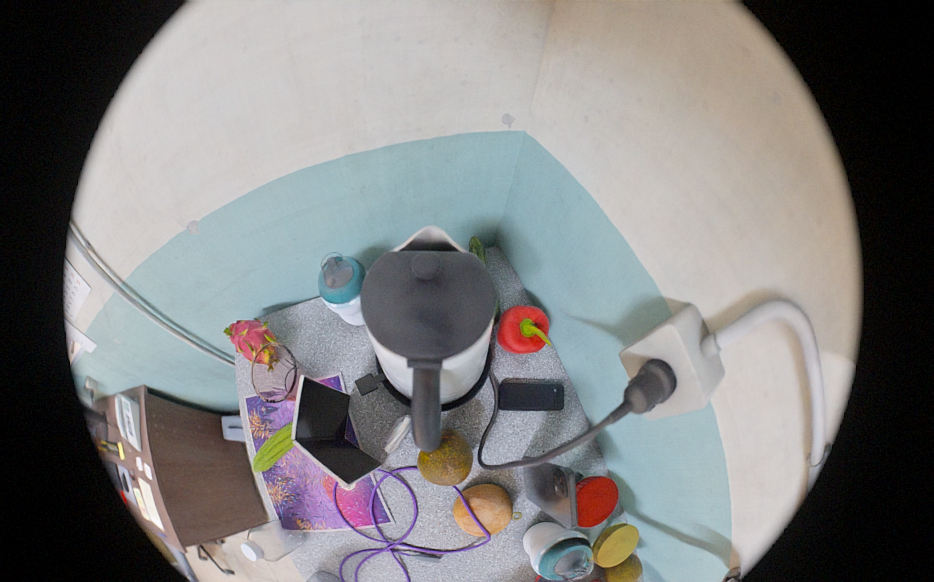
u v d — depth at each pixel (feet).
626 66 0.435
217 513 1.237
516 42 0.636
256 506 2.183
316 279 1.397
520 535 0.871
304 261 1.233
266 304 1.354
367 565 0.696
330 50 0.468
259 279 1.159
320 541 0.725
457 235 1.596
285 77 0.469
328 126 0.716
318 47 0.438
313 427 0.763
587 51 0.519
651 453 0.745
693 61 0.234
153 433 0.915
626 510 0.883
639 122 0.514
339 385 1.201
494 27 0.564
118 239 0.310
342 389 1.193
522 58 0.708
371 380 1.121
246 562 1.338
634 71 0.423
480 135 1.017
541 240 1.266
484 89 0.812
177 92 0.211
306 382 0.747
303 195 0.912
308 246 1.163
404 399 1.161
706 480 0.422
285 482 0.868
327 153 0.810
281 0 0.210
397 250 0.801
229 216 0.765
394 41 0.530
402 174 1.059
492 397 1.258
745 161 0.255
